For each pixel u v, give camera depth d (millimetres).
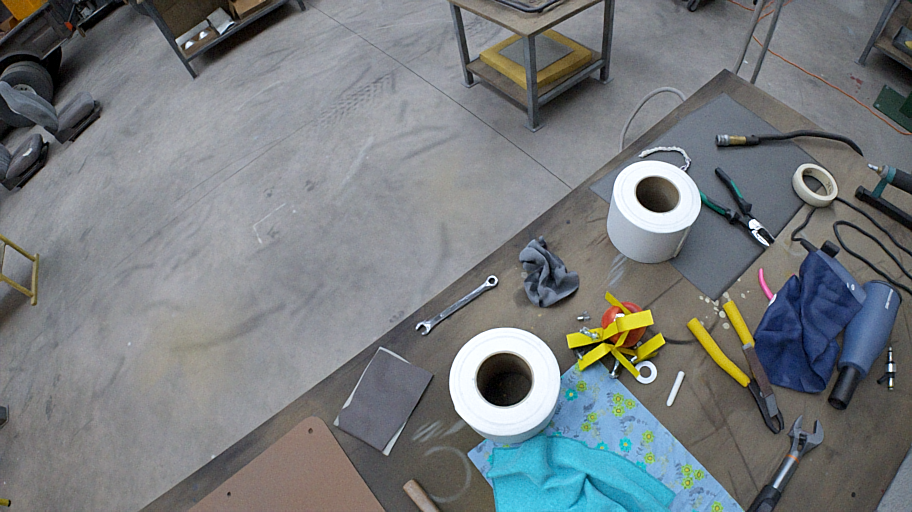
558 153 2074
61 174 3127
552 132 2158
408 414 657
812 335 561
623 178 704
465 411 550
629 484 513
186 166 2642
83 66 4737
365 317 1783
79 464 1587
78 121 3360
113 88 3845
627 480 521
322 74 2877
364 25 3170
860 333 510
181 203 2440
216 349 1824
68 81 4599
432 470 609
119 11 5923
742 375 571
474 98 2410
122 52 4464
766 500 451
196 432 1613
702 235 731
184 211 2392
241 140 2650
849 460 467
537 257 729
